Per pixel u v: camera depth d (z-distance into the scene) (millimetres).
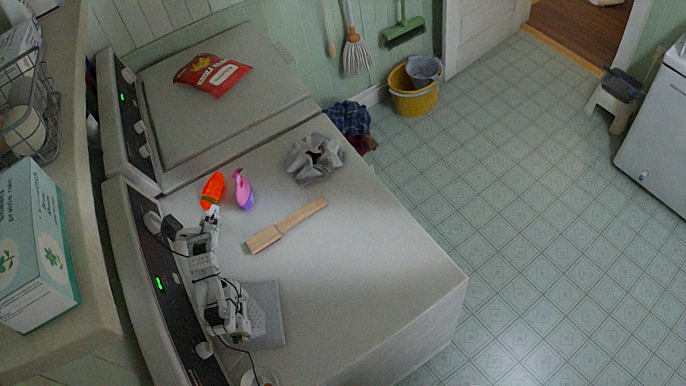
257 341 721
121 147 944
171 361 547
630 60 2335
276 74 1386
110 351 499
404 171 2154
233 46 1521
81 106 517
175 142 1154
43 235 274
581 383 1270
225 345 663
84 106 532
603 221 1851
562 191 2007
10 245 239
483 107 2489
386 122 2423
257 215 985
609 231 1804
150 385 543
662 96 1635
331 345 739
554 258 1730
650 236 1752
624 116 2193
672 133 1657
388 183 2099
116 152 926
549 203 1959
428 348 1169
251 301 779
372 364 822
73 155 416
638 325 1423
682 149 1637
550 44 2932
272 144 1167
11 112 370
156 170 1084
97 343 263
